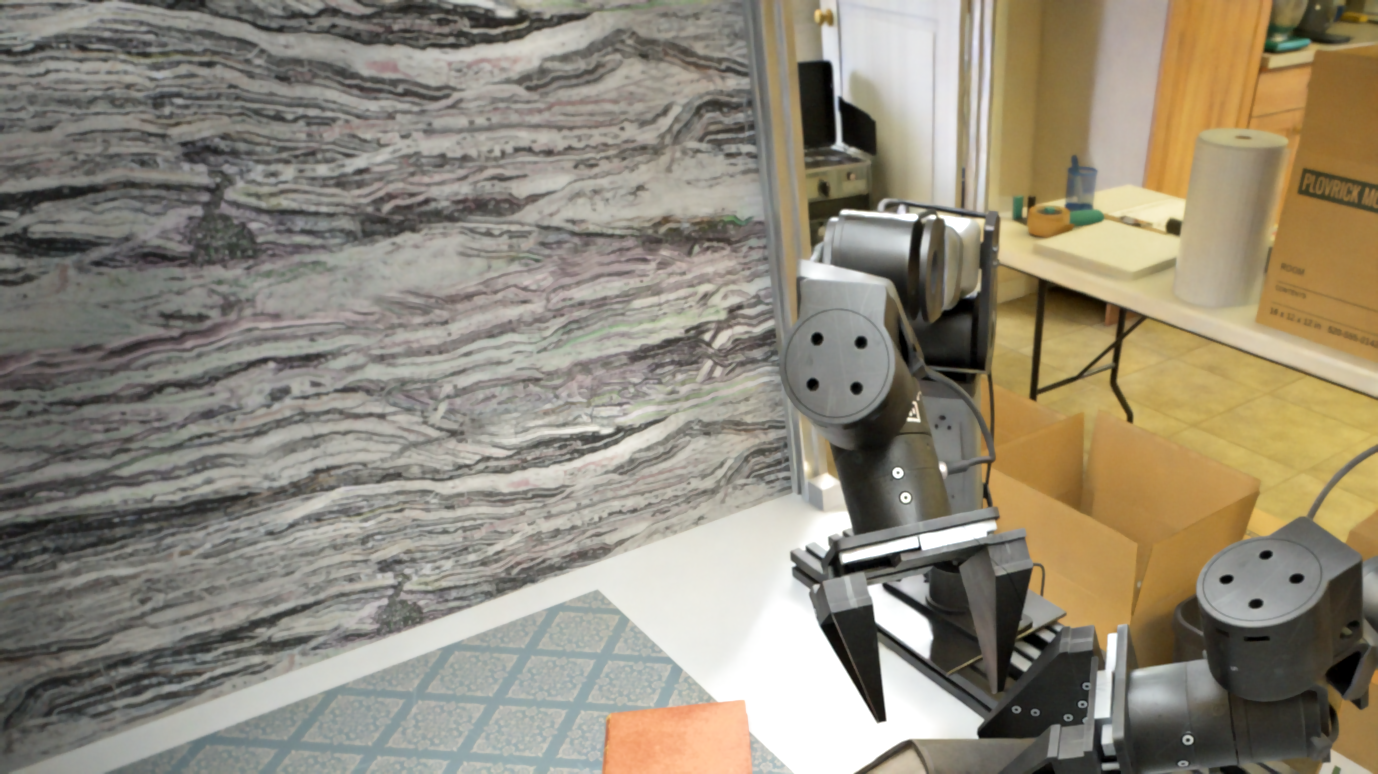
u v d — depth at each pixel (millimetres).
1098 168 3750
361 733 1020
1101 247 2330
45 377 824
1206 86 3565
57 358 823
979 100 3687
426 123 900
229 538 981
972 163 3839
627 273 1095
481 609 1190
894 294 503
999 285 4187
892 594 1154
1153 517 2252
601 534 1256
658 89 1012
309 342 934
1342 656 479
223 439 931
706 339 1202
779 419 1339
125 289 827
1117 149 3652
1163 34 3320
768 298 1227
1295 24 3700
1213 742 512
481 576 1180
